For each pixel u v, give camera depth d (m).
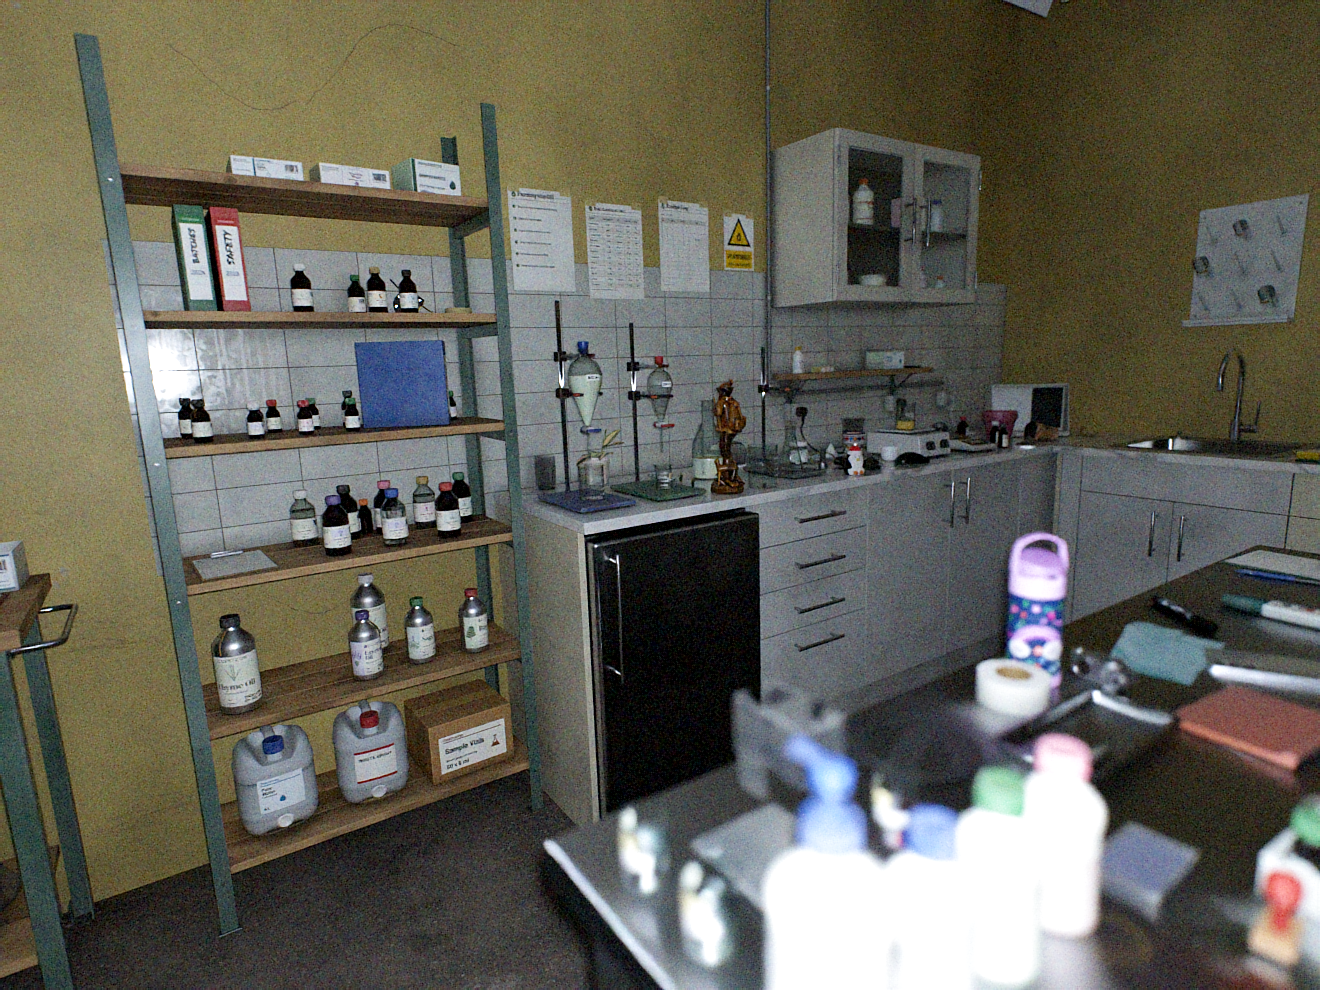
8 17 1.565
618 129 2.381
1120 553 2.855
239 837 1.841
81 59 1.396
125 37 1.674
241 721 1.713
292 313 1.652
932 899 0.464
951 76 3.234
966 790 0.750
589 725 1.954
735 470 2.135
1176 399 3.125
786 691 0.638
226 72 1.786
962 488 2.743
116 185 1.449
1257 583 1.360
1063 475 2.997
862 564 2.484
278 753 1.834
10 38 1.571
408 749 2.203
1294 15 2.666
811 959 0.416
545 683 2.157
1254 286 2.849
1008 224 3.607
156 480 1.549
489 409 2.265
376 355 1.873
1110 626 1.175
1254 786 0.742
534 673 2.218
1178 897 0.597
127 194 1.619
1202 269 2.980
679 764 2.095
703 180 2.588
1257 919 0.572
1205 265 2.916
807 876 0.430
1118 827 0.686
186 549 1.871
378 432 1.789
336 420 2.026
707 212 2.614
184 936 1.739
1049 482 3.079
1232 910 0.582
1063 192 3.392
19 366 1.648
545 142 2.251
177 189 1.592
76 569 1.752
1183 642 1.100
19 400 1.655
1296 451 2.572
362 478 2.084
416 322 1.828
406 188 1.840
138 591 1.826
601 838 0.693
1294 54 2.679
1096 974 0.527
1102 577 2.922
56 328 1.674
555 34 2.224
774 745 0.592
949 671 2.969
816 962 0.415
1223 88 2.860
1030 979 0.521
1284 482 2.409
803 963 0.419
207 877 1.939
